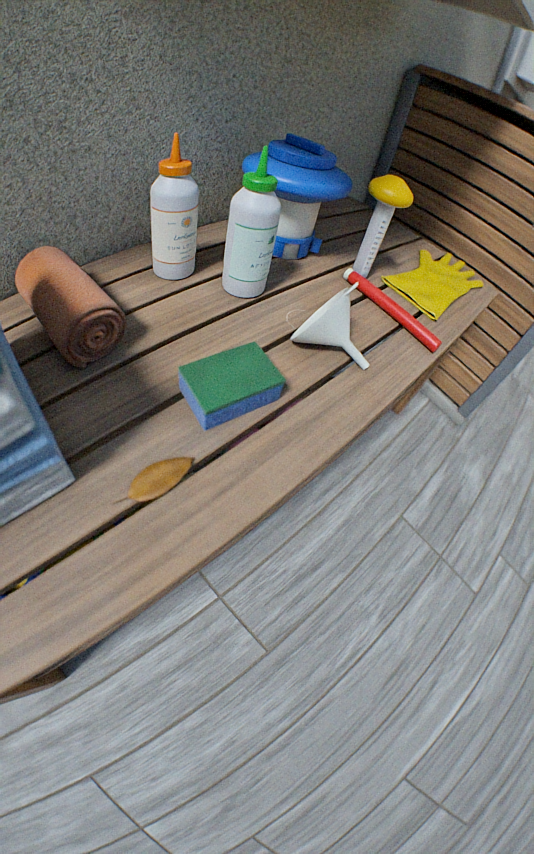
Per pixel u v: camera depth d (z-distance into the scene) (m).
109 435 0.337
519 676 0.552
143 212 0.496
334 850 0.325
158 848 0.313
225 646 0.593
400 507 0.809
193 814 0.374
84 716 0.468
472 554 0.747
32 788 0.345
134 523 0.286
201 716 0.505
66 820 0.317
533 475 0.914
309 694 0.548
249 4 0.292
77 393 0.354
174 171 0.356
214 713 0.512
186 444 0.337
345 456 0.876
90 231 0.459
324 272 0.552
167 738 0.470
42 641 0.216
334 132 0.600
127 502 0.296
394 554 0.737
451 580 0.705
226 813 0.382
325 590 0.679
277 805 0.399
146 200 0.483
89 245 0.476
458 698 0.535
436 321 0.516
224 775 0.435
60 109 0.294
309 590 0.676
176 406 0.360
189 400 0.353
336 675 0.573
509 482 0.886
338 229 0.656
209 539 0.287
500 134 0.486
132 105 0.347
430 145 0.626
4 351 0.260
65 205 0.401
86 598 0.243
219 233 0.579
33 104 0.268
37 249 0.383
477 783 0.394
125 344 0.401
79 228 0.443
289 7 0.318
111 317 0.352
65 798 0.350
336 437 0.362
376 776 0.436
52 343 0.390
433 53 0.525
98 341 0.366
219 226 0.595
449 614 0.656
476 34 0.512
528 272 0.613
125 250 0.519
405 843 0.319
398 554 0.738
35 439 0.224
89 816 0.335
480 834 0.295
